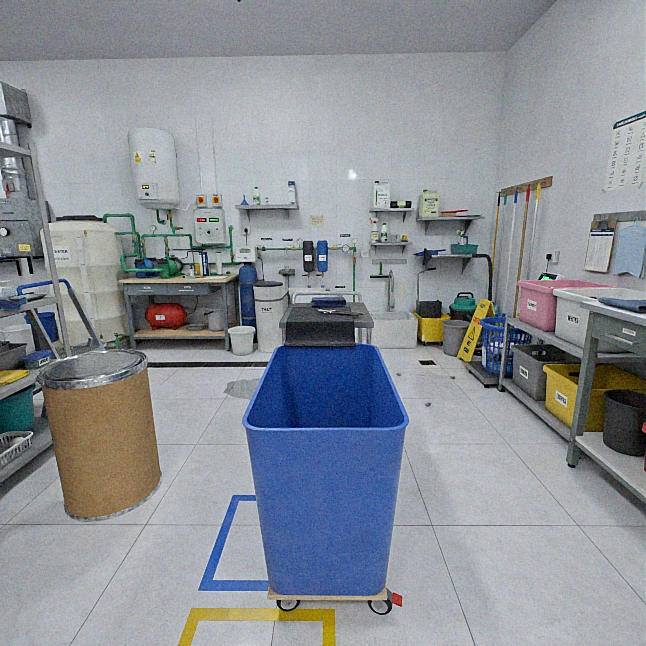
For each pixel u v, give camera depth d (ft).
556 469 6.215
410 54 12.200
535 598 4.029
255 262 13.816
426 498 5.569
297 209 13.357
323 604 3.990
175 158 12.398
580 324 6.520
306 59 12.280
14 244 12.752
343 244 13.616
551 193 9.786
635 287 7.130
